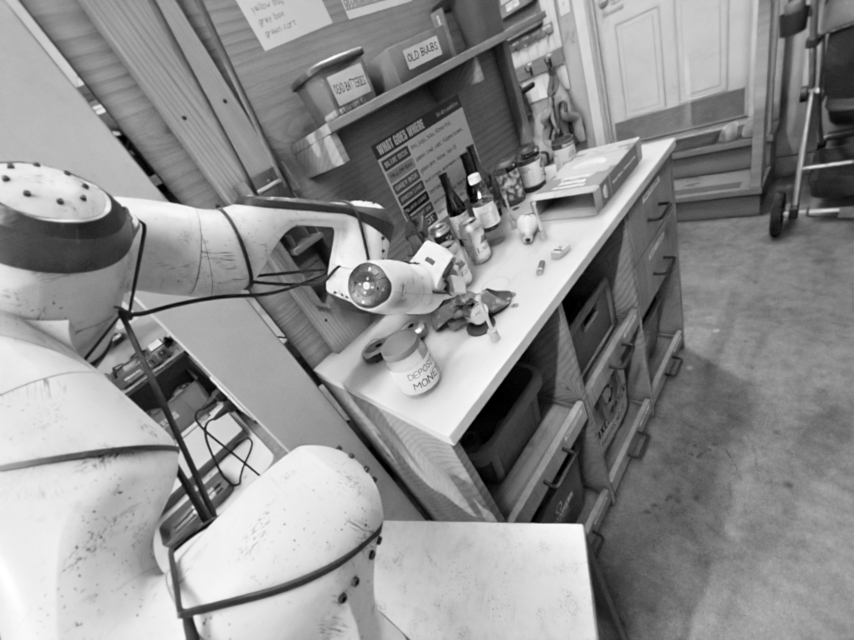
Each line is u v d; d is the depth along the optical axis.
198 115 0.707
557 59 2.612
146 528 0.244
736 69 2.168
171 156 0.717
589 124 2.778
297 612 0.218
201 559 0.224
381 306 0.538
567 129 2.814
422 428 0.660
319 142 0.778
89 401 0.239
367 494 0.266
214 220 0.437
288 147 0.863
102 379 0.267
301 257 0.874
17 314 0.280
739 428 1.252
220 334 0.779
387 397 0.743
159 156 0.705
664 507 1.167
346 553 0.242
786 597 0.907
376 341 0.897
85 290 0.298
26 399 0.219
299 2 0.838
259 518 0.234
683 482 1.198
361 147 0.989
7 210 0.246
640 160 1.117
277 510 0.236
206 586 0.211
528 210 1.196
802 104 2.028
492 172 1.361
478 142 1.291
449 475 0.756
